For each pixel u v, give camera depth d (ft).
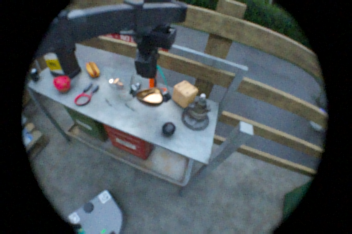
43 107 2.925
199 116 2.052
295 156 5.002
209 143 2.031
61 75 2.431
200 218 3.337
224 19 1.797
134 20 0.644
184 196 3.661
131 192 3.536
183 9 0.804
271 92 2.306
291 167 3.563
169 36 0.930
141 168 3.538
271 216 3.460
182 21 0.861
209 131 2.178
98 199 2.876
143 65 1.139
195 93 2.317
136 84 2.540
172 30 0.991
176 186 3.811
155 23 0.746
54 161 3.655
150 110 2.292
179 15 0.823
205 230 3.155
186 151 1.894
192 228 3.160
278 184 4.164
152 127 2.075
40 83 2.346
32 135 3.548
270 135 3.016
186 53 2.072
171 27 1.038
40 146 3.769
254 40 1.847
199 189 3.835
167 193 3.656
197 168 4.243
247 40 1.884
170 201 3.531
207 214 3.418
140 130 2.011
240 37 1.891
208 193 3.789
